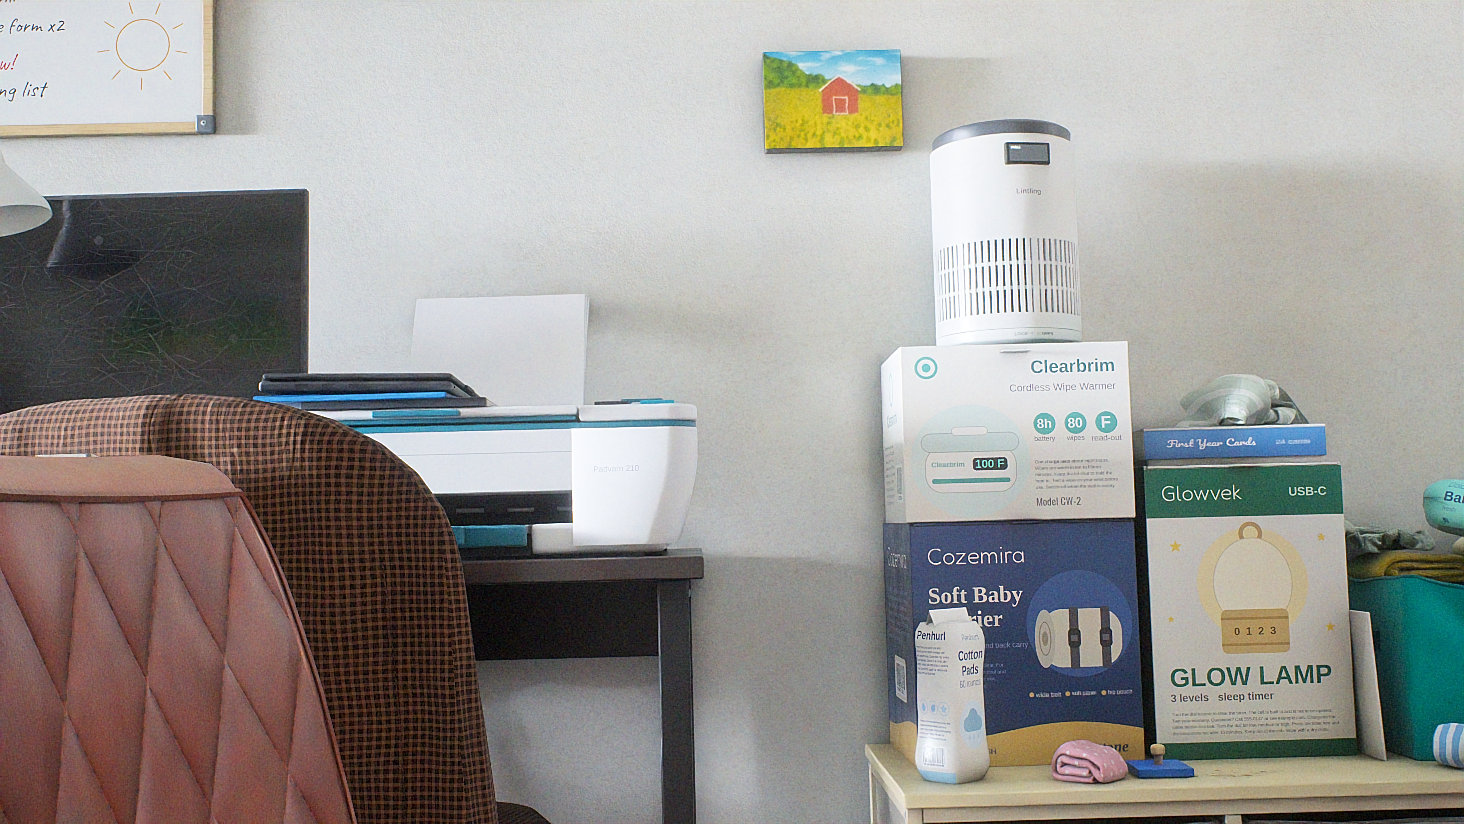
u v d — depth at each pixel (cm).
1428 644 159.2
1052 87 190.5
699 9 190.6
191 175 187.8
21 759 32.4
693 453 144.2
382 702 117.2
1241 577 164.5
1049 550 163.8
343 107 188.8
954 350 165.0
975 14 191.1
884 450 183.3
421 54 189.5
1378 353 188.5
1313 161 190.3
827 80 187.2
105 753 37.3
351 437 117.9
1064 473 163.9
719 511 185.6
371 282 187.1
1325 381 188.1
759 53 190.2
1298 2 191.9
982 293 168.4
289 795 48.4
